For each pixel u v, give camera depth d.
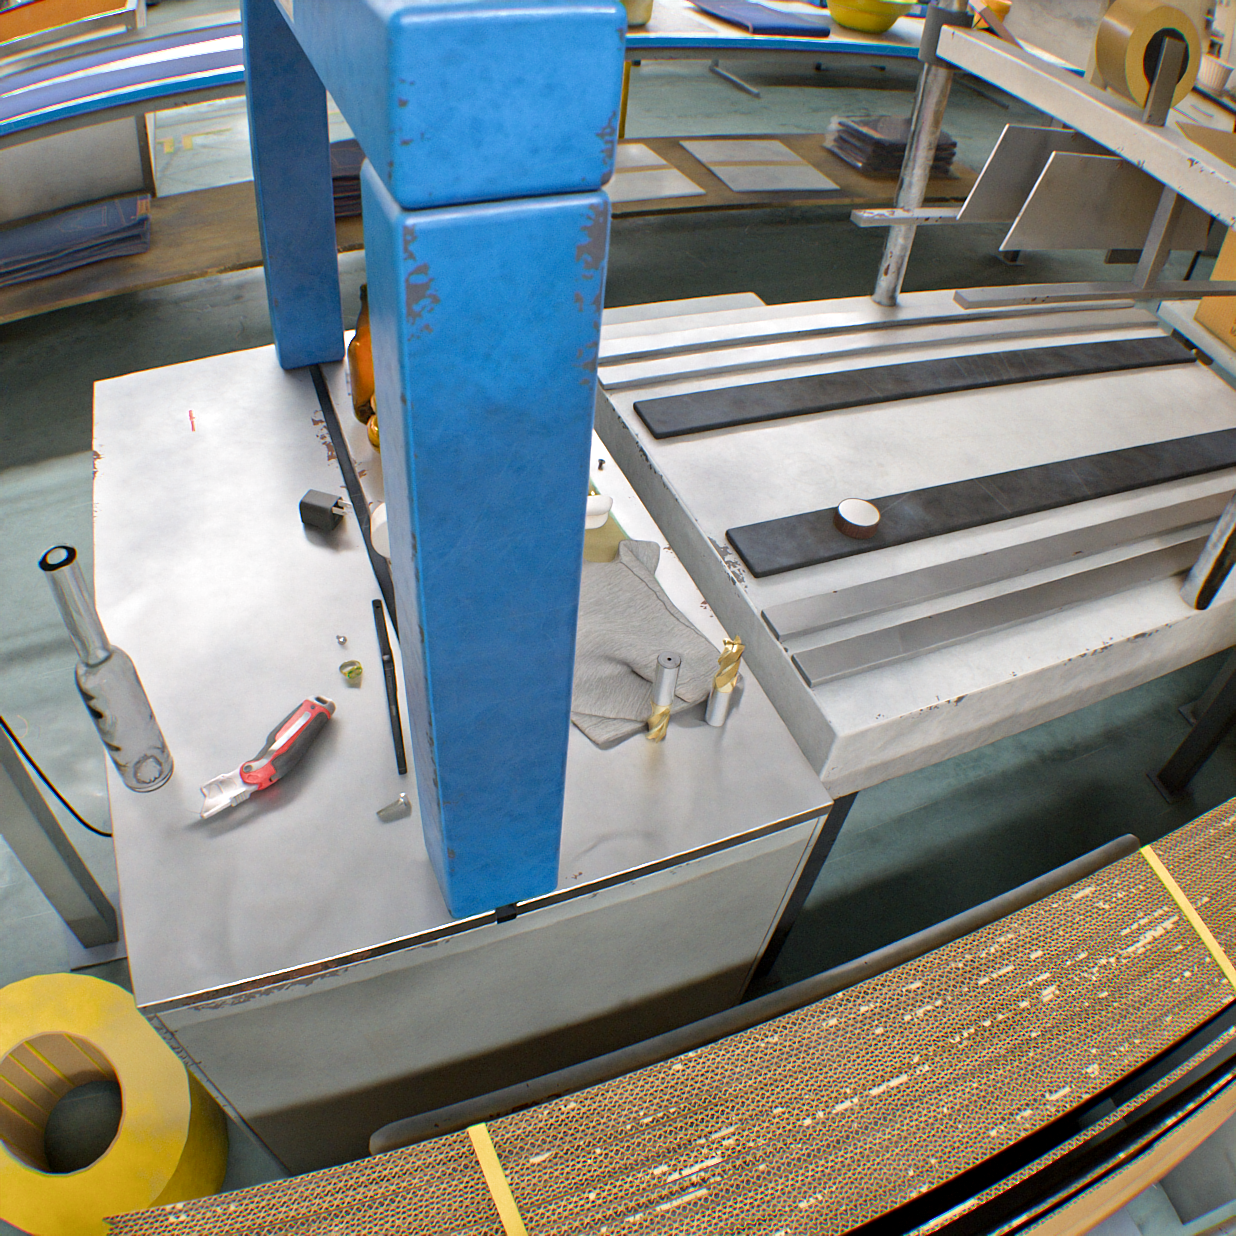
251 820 0.804
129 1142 1.038
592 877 0.794
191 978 0.702
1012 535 1.154
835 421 1.288
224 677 0.907
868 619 1.036
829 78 4.928
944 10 1.168
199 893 0.752
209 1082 0.820
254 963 0.717
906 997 0.695
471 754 0.605
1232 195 0.852
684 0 2.684
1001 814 1.702
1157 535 1.176
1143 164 0.953
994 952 0.721
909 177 1.374
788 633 1.001
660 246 3.149
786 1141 0.617
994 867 1.624
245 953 0.722
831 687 0.968
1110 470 1.253
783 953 1.499
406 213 0.355
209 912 0.742
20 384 2.432
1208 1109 0.659
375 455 1.150
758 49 2.450
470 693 0.563
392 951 0.753
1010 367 1.416
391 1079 0.959
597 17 0.319
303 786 0.832
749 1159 0.606
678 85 4.528
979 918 0.885
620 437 1.276
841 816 1.130
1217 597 1.111
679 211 2.871
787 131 4.142
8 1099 1.090
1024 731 1.838
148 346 2.573
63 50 2.283
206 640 0.936
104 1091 1.245
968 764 1.776
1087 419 1.360
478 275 0.380
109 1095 1.242
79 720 1.697
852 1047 0.665
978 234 3.516
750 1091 0.640
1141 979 0.711
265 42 0.946
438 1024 0.892
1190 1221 1.148
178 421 1.179
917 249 3.337
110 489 1.083
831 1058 0.659
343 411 1.208
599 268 0.400
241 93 2.056
